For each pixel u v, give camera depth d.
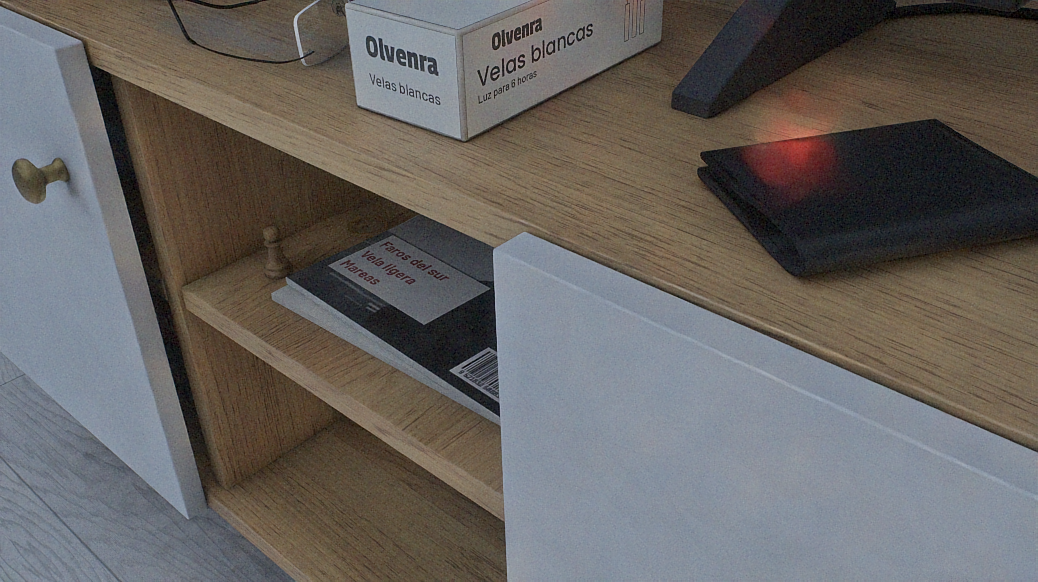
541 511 0.415
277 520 0.744
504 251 0.362
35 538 0.935
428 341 0.594
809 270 0.329
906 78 0.486
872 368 0.295
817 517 0.308
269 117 0.472
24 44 0.591
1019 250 0.349
